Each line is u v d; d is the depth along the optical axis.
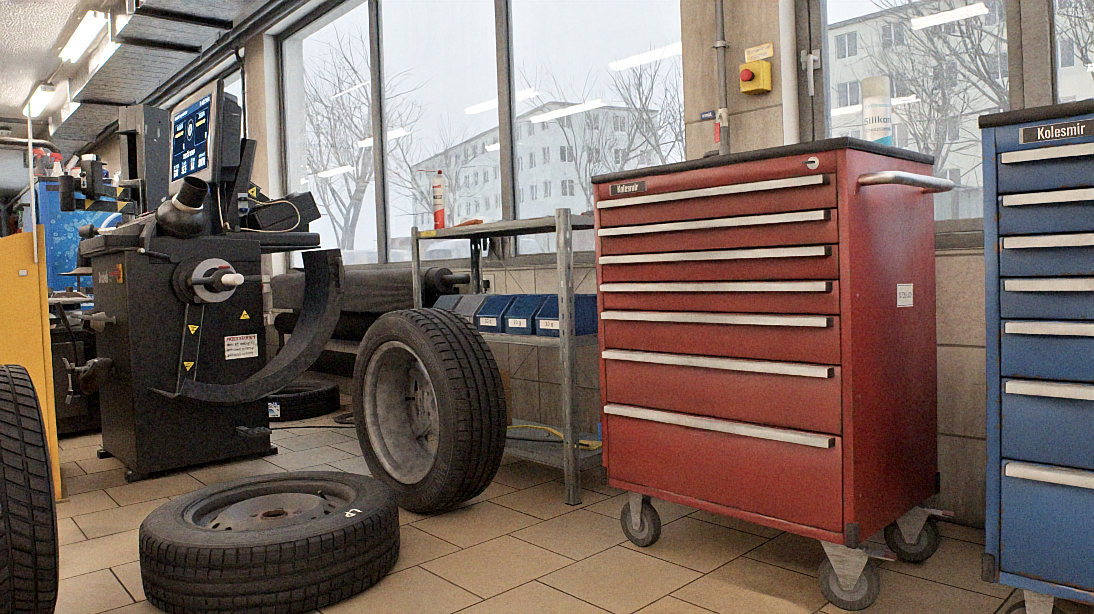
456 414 2.021
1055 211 1.143
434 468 2.094
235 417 2.897
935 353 1.714
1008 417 1.208
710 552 1.850
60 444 3.329
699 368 1.677
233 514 1.780
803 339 1.483
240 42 5.313
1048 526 1.169
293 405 3.745
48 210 4.486
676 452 1.738
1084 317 1.120
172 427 2.735
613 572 1.753
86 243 2.949
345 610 1.595
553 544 1.949
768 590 1.617
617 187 1.832
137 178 3.659
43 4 4.677
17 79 6.346
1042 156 1.129
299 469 2.794
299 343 2.922
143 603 1.645
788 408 1.515
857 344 1.425
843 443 1.429
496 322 2.538
